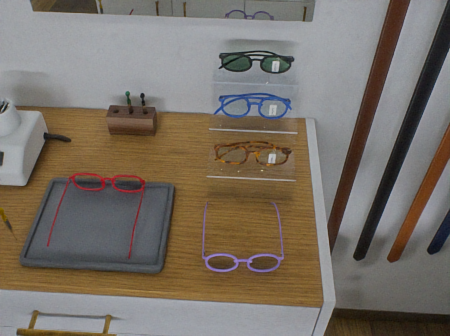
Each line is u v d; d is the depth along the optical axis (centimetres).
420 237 135.2
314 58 95.2
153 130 100.0
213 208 88.2
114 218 85.3
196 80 100.7
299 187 91.9
